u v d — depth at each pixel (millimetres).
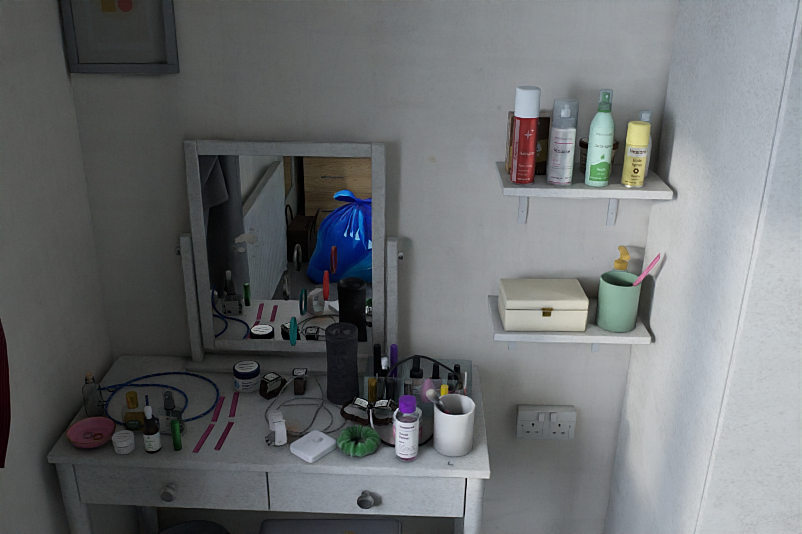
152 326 1937
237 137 1741
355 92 1693
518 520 2129
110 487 1602
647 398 1740
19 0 1469
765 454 1330
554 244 1812
